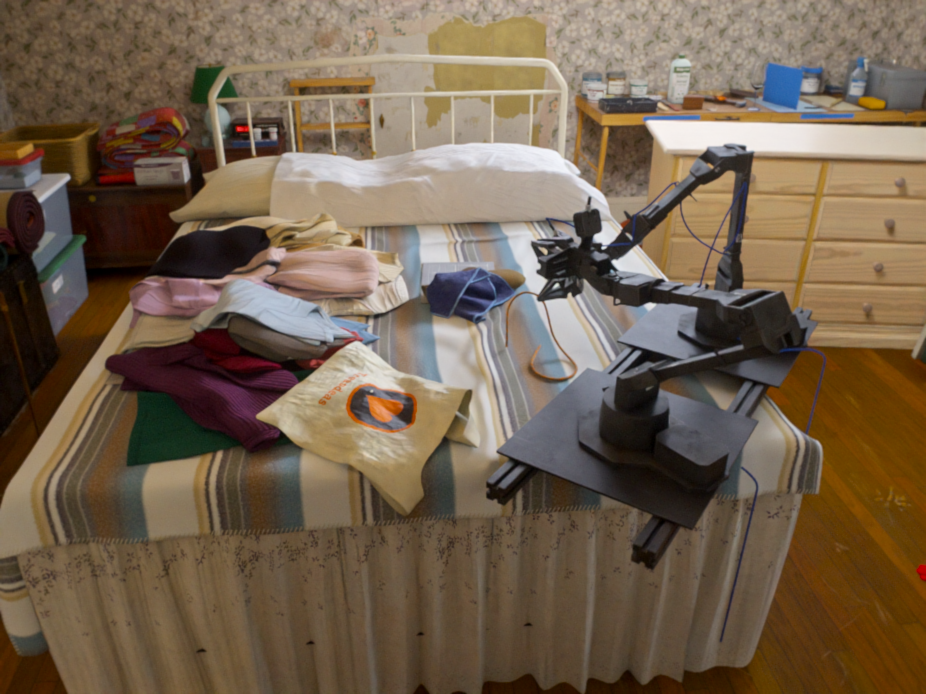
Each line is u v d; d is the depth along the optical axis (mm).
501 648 1697
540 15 4010
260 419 1511
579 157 4401
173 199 3759
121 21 3804
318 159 2872
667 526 1227
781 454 1526
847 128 3242
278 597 1545
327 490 1445
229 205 2695
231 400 1540
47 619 1519
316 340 1734
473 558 1548
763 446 1522
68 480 1414
